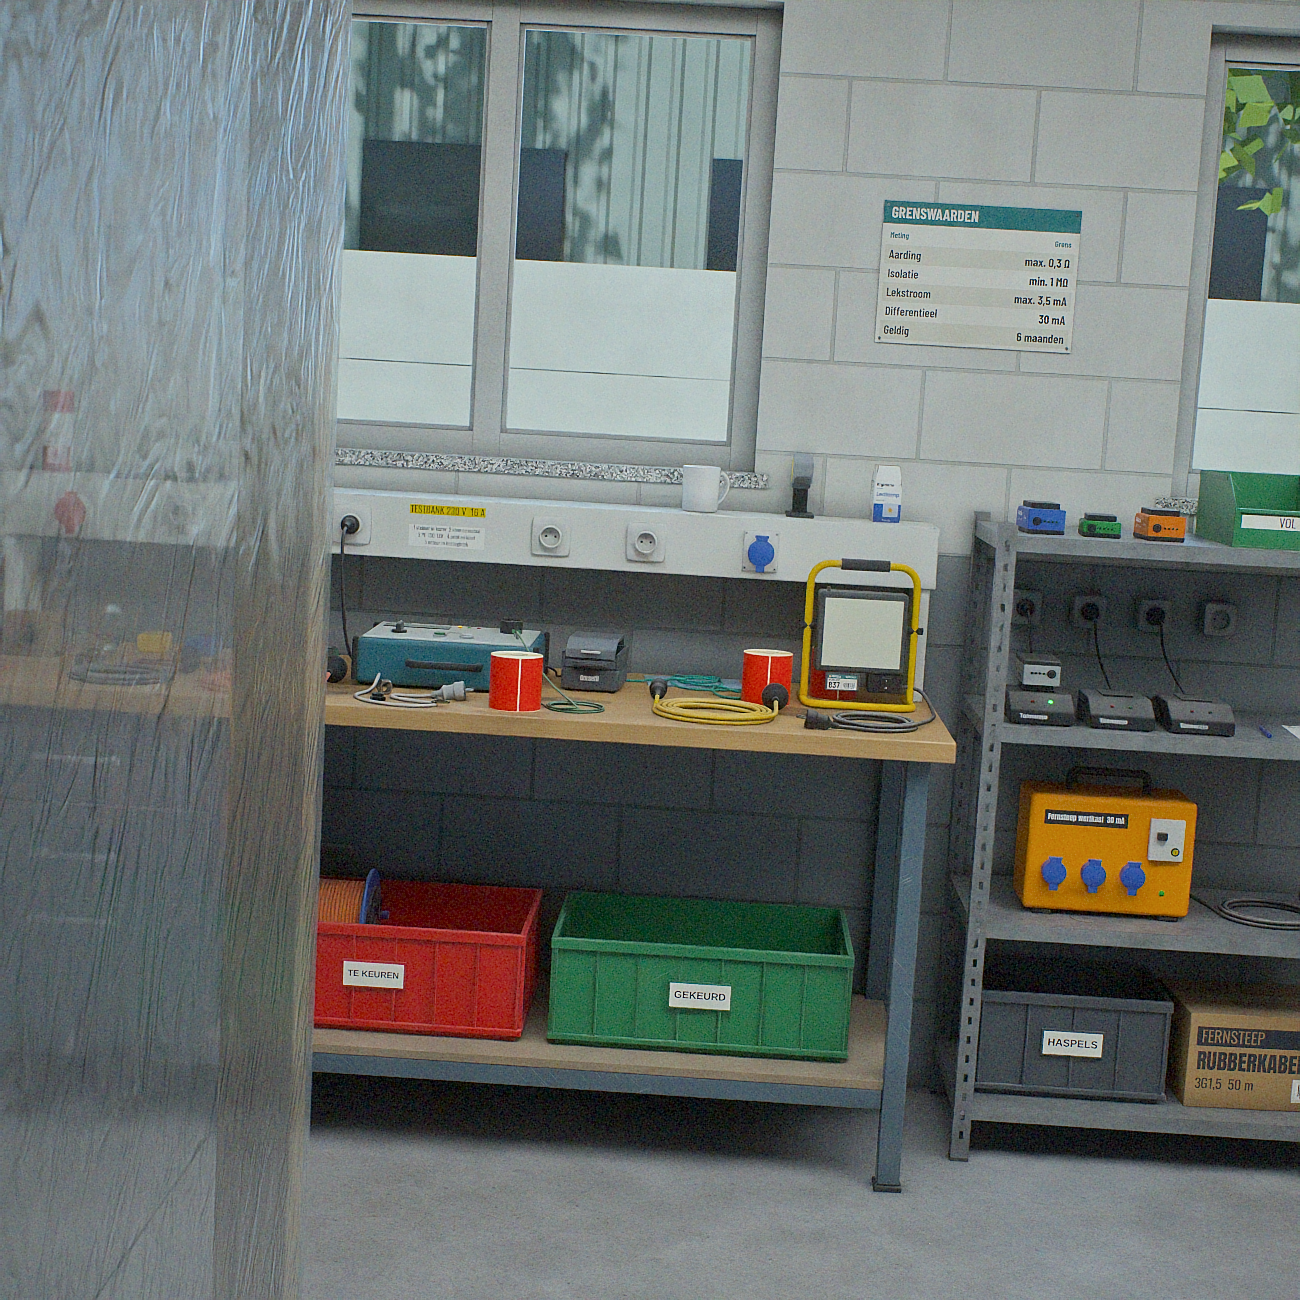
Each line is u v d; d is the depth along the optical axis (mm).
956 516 4656
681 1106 4599
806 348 4621
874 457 4646
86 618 4752
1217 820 4721
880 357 4618
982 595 4664
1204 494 4505
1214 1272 3875
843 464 4650
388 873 4802
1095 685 4692
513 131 4683
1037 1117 4350
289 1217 1303
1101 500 4641
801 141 4566
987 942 4774
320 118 1212
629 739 4029
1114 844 4376
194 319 4660
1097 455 4629
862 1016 4585
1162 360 4598
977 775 4727
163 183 4625
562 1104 4568
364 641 4278
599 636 4442
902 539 4467
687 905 4610
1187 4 4503
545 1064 4178
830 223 4586
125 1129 4272
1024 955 4775
